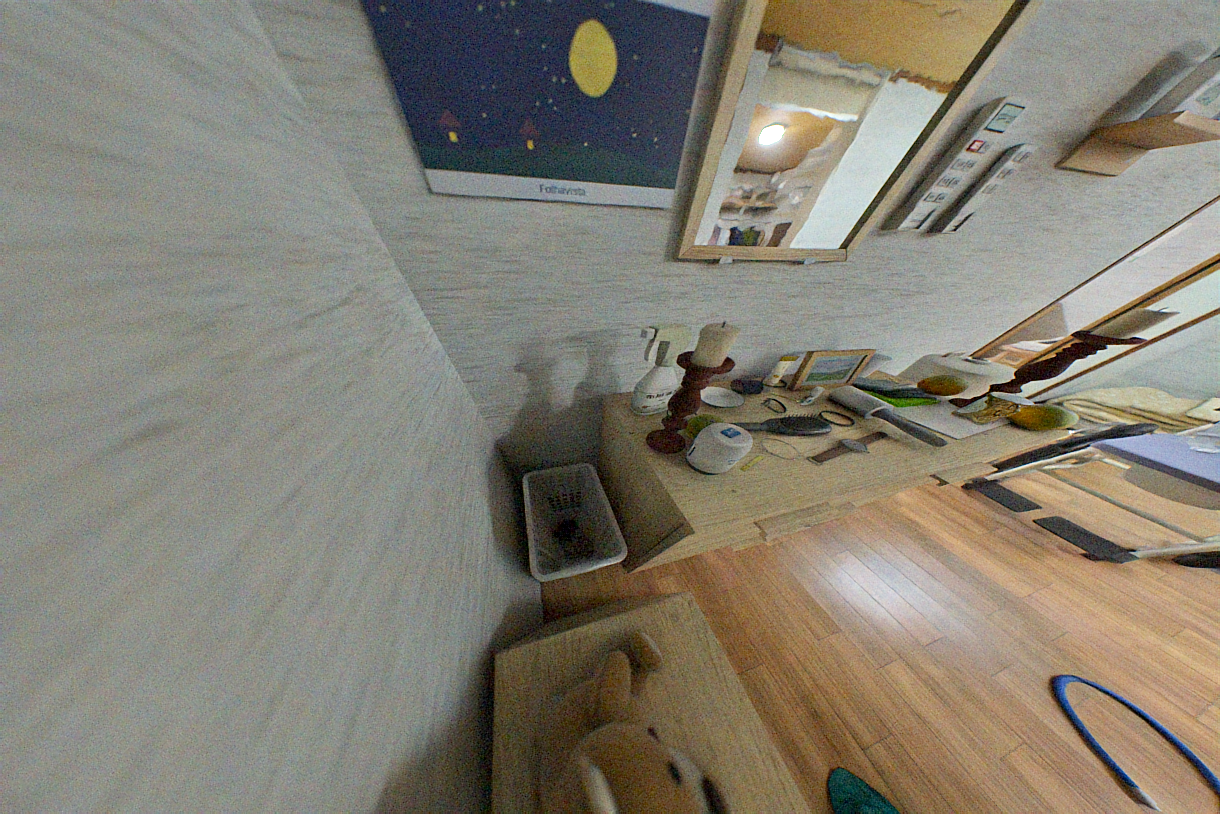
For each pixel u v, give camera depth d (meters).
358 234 0.254
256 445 0.123
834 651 0.734
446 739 0.208
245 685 0.100
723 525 0.326
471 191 0.283
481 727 0.267
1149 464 0.841
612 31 0.224
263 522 0.118
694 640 0.320
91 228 0.088
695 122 0.285
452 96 0.231
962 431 0.506
